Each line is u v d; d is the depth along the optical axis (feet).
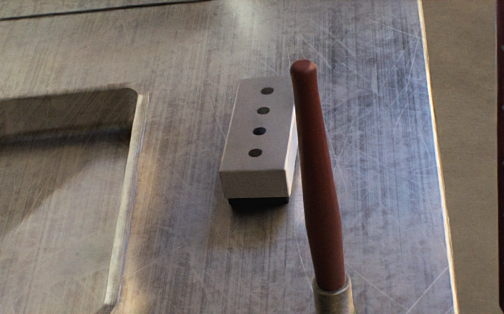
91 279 2.445
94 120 2.864
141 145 2.630
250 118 2.662
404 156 2.641
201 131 2.830
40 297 2.424
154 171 2.731
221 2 3.309
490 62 8.066
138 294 2.408
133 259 2.496
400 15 3.117
